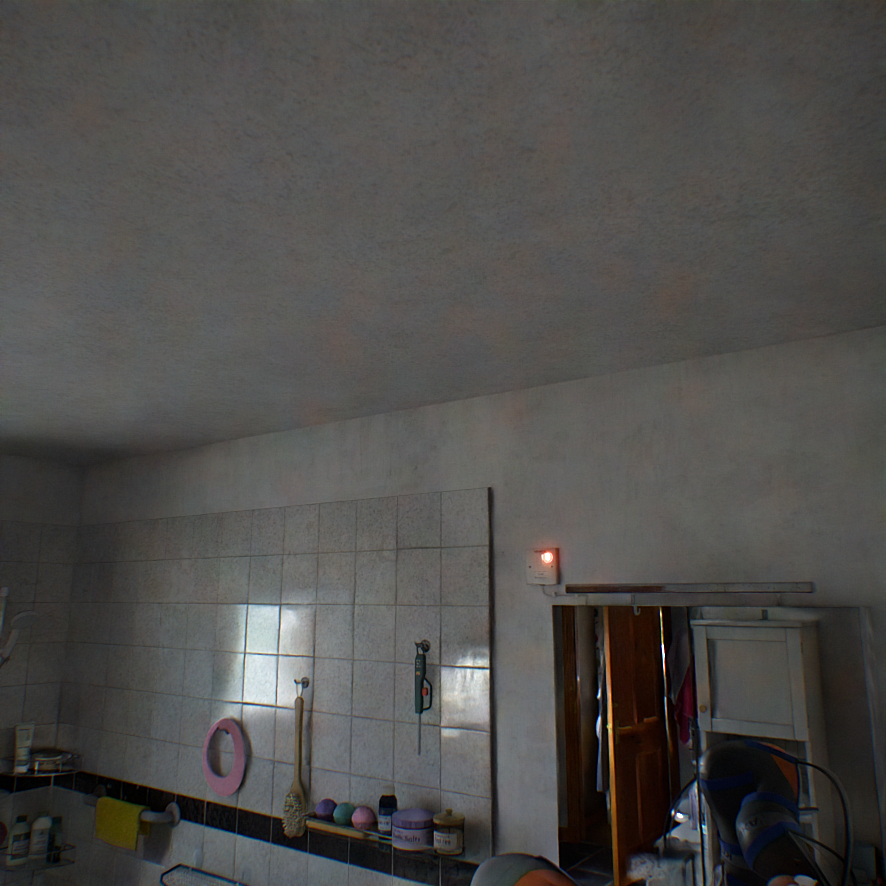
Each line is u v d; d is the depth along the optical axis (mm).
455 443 2100
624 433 1818
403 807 1993
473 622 1961
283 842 2210
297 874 2161
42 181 1009
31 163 968
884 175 991
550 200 1055
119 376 1898
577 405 1902
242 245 1191
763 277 1306
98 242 1182
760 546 1601
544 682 1833
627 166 972
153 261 1249
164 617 2695
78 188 1026
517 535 1941
